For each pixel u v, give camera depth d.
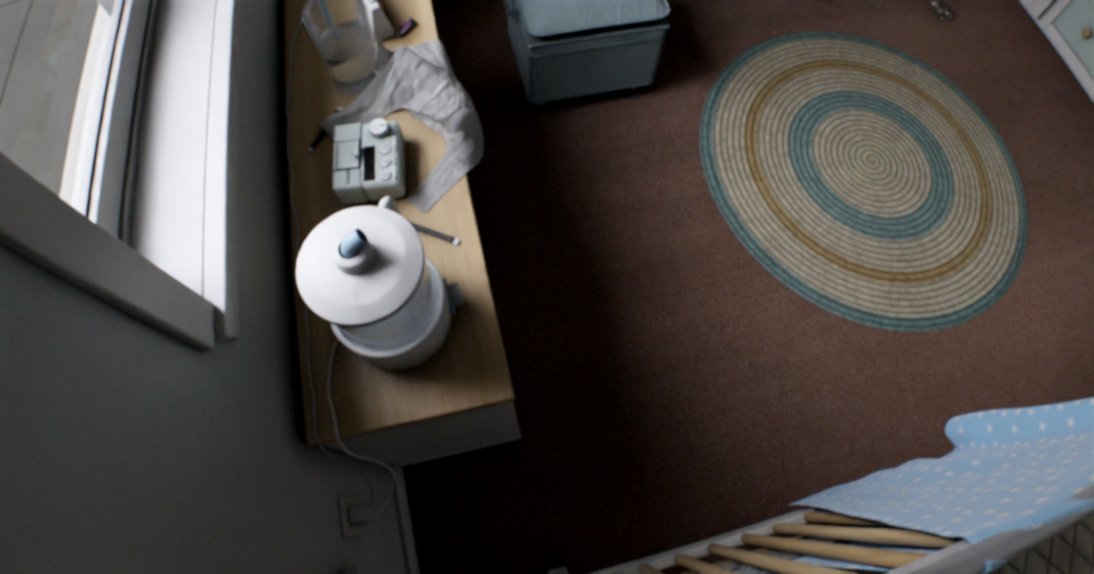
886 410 1.478
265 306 0.781
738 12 2.058
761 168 1.770
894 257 1.660
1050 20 1.944
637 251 1.645
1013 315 1.603
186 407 0.522
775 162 1.781
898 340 1.560
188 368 0.543
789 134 1.829
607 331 1.545
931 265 1.654
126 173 0.650
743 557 0.890
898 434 1.453
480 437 1.172
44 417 0.335
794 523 1.106
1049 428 0.959
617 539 1.335
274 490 0.674
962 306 1.603
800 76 1.935
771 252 1.652
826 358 1.533
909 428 1.460
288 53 1.057
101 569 0.350
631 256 1.638
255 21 0.964
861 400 1.488
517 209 1.687
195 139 0.687
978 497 0.700
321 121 0.993
